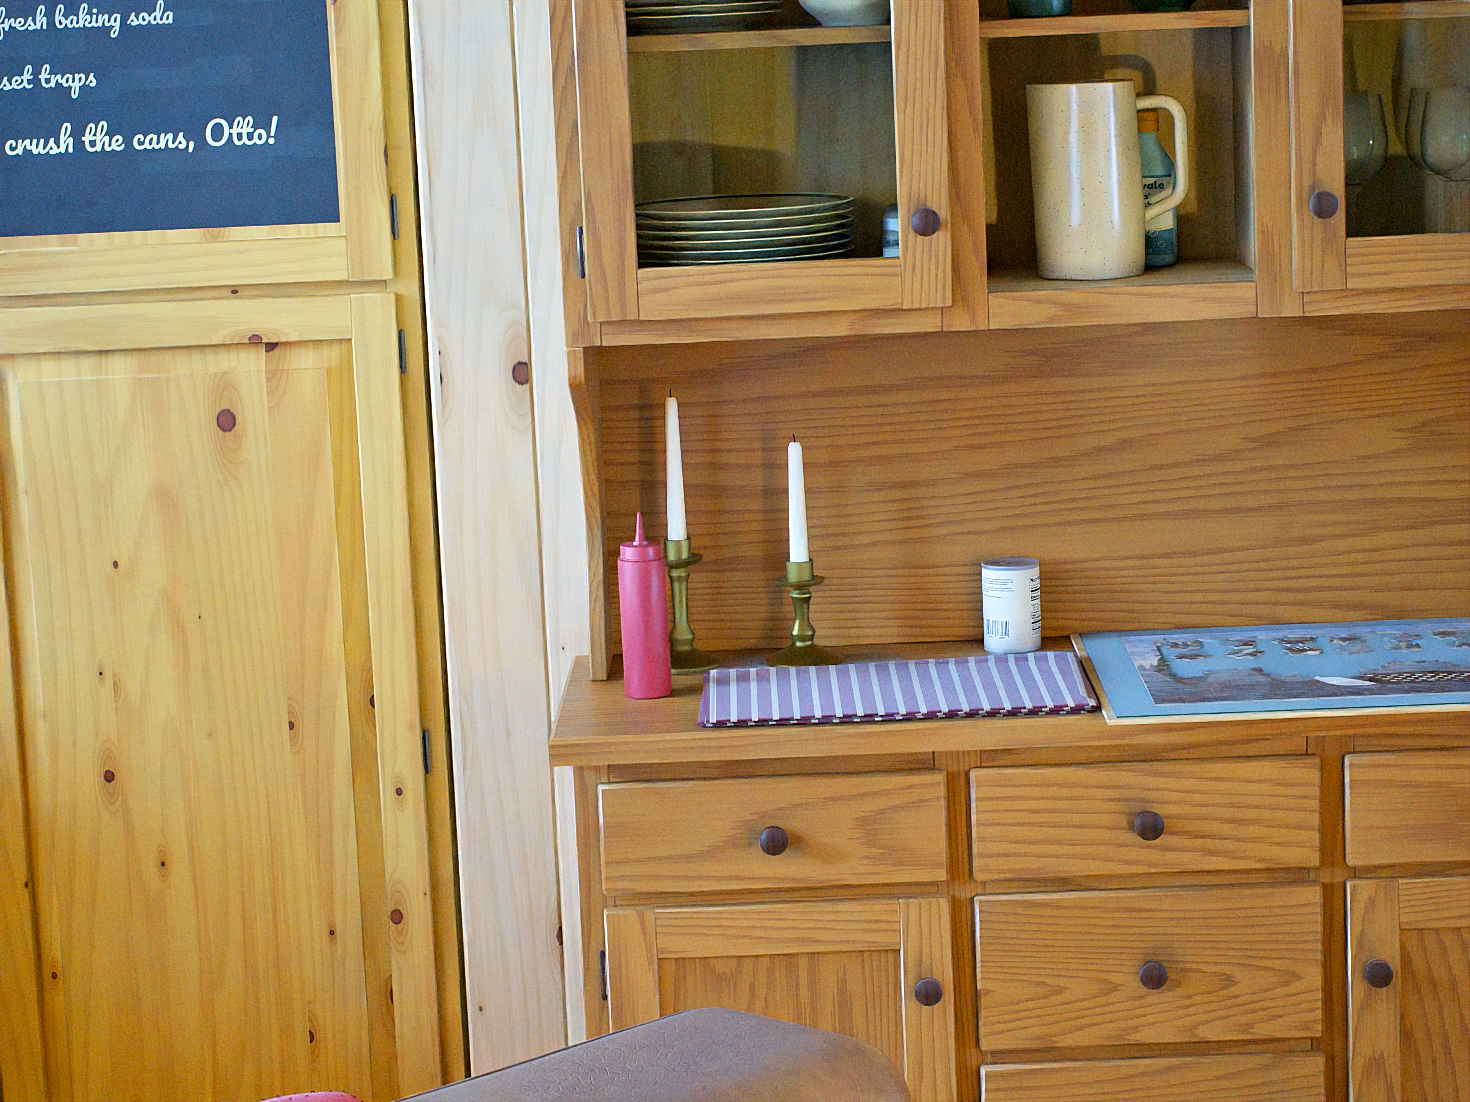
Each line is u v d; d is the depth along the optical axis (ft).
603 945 12.552
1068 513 13.589
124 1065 14.760
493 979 13.992
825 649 13.402
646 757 12.284
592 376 13.057
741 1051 7.366
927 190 12.363
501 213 13.481
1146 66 13.308
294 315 14.216
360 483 14.379
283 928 14.653
